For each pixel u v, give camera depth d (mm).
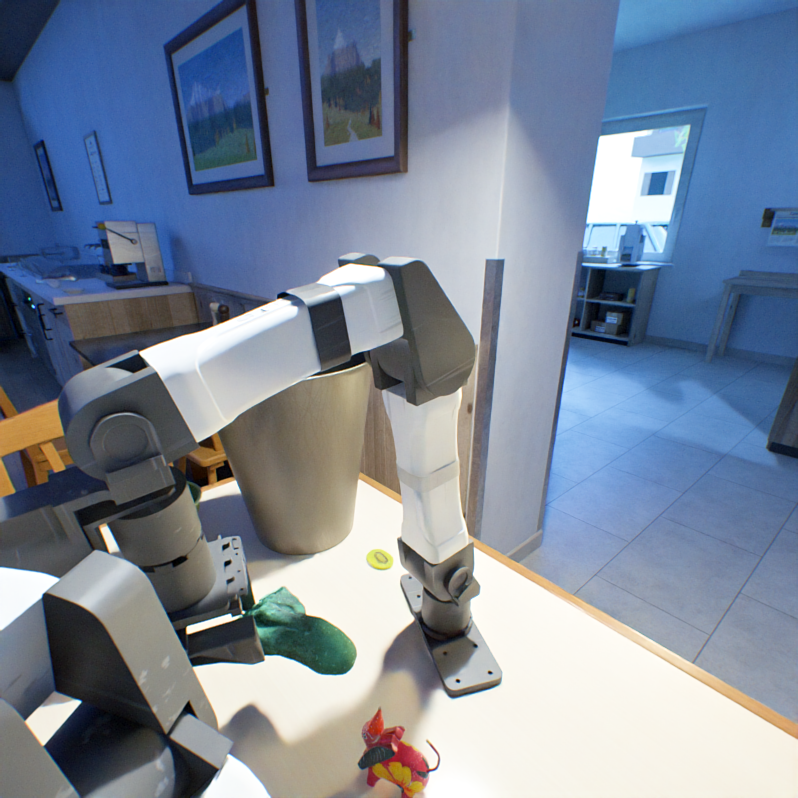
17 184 5236
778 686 1396
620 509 2245
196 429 311
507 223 1231
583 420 3227
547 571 1858
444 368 406
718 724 504
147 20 2313
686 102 4352
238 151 2022
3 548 283
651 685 546
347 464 734
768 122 3983
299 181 1782
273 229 2014
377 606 662
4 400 1664
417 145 1330
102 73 2962
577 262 1509
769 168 4062
